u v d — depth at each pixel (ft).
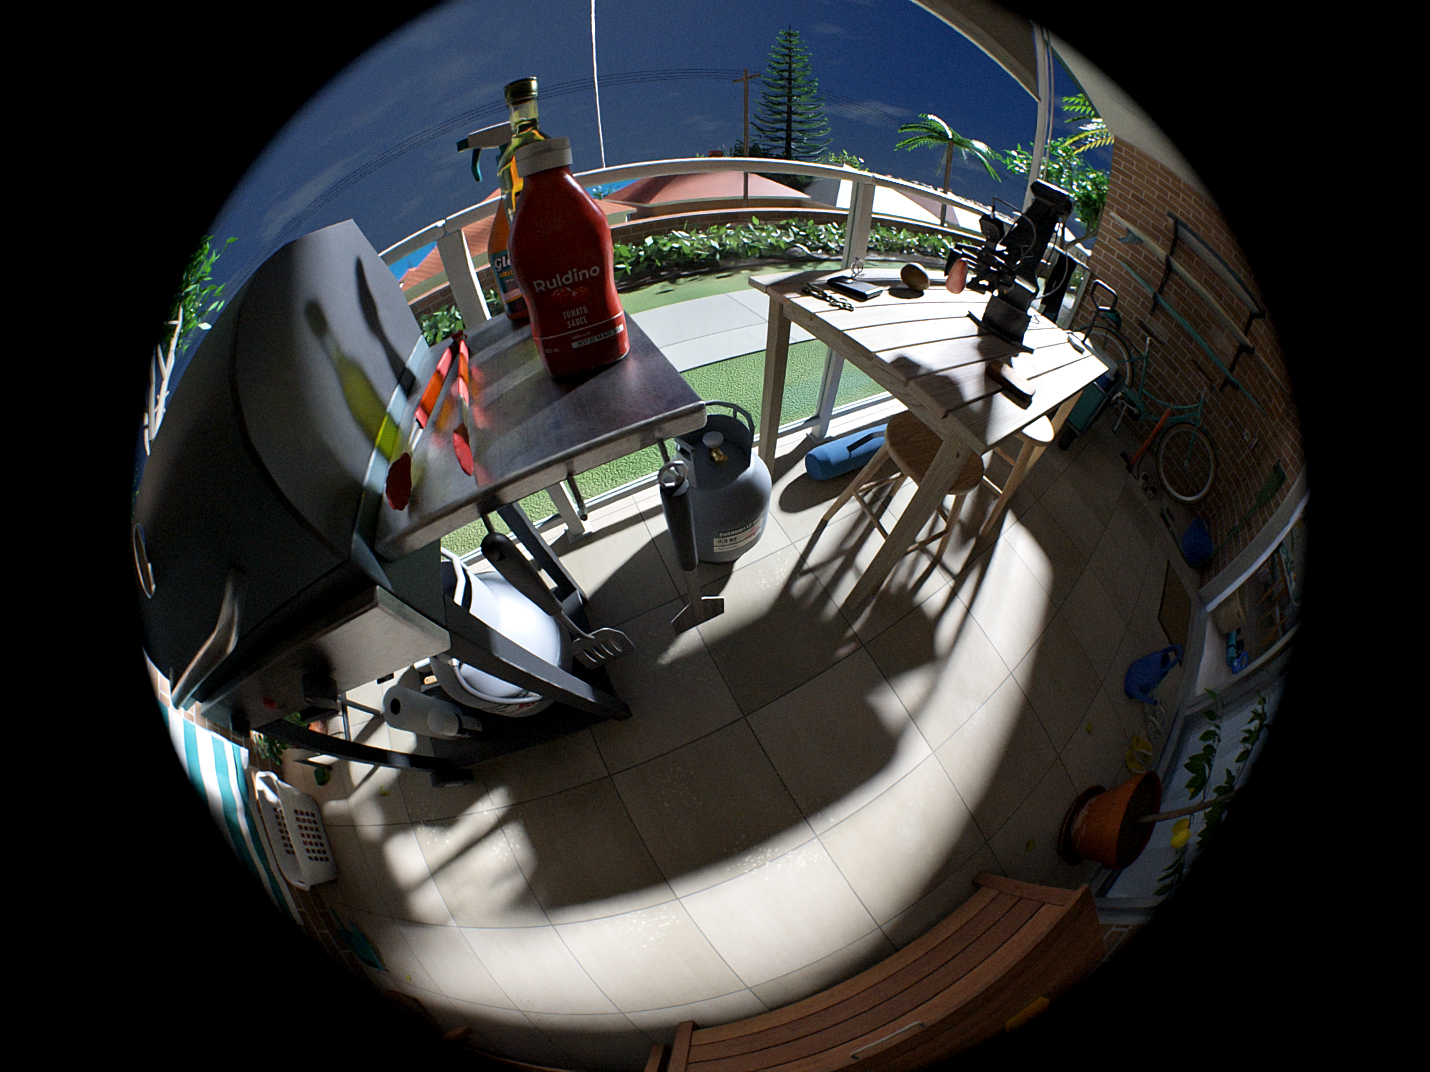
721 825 2.341
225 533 0.232
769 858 2.143
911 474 2.575
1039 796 2.016
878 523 3.287
